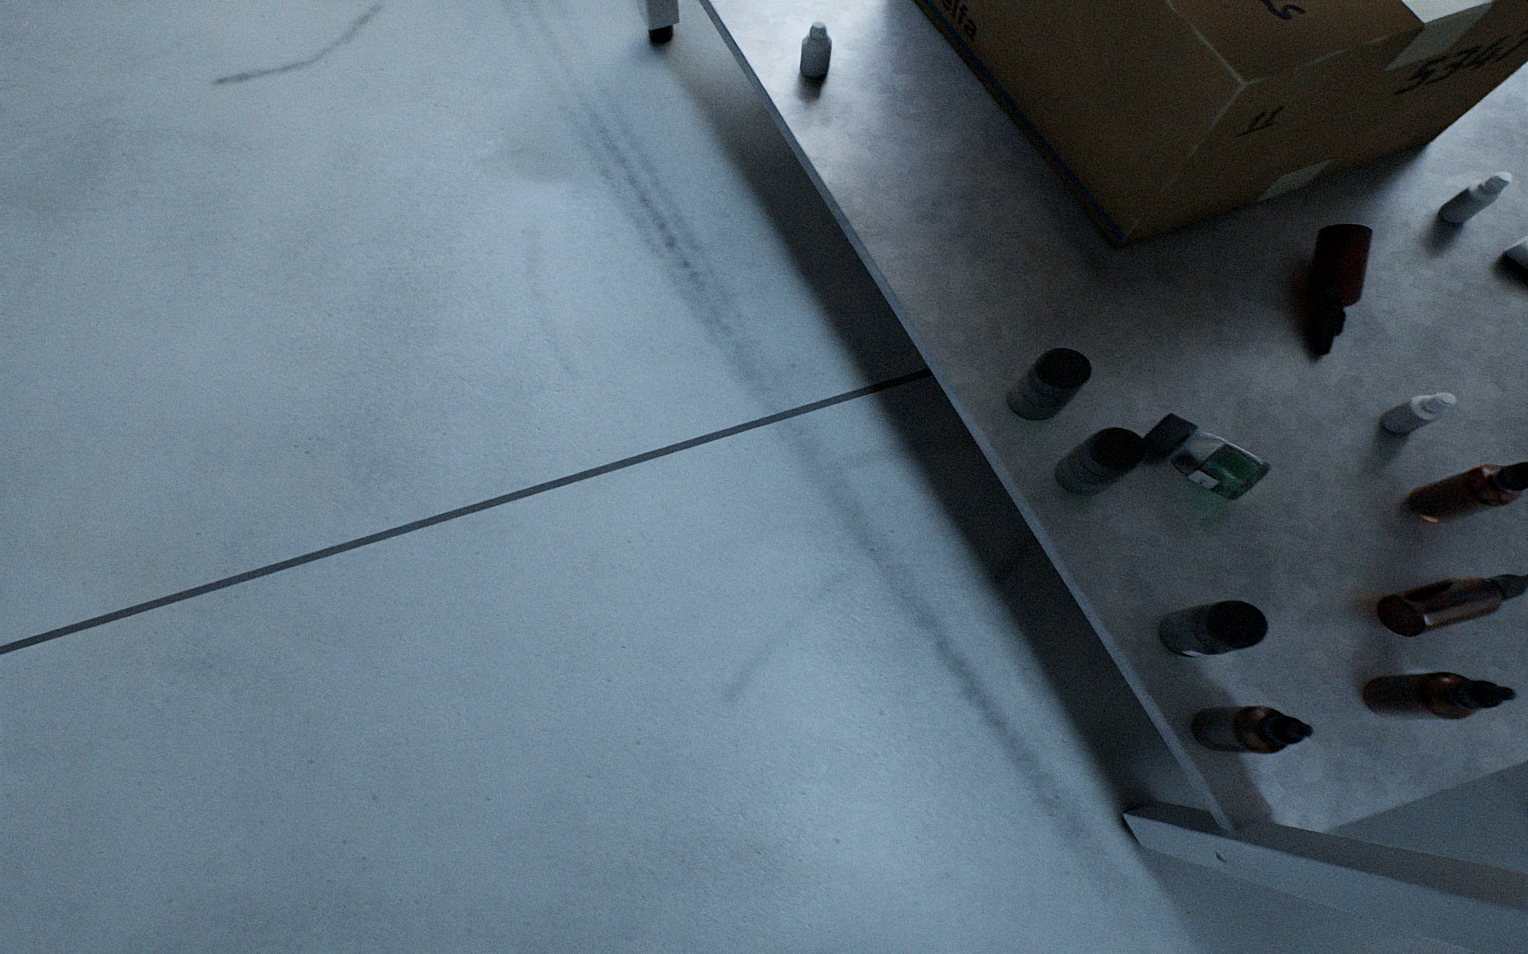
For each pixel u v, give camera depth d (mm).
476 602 1013
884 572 1019
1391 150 890
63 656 999
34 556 1032
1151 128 755
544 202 1159
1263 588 786
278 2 1254
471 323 1111
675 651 996
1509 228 884
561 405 1080
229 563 1028
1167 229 877
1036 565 1020
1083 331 857
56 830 948
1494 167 904
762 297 1118
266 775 962
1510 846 933
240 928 920
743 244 1139
